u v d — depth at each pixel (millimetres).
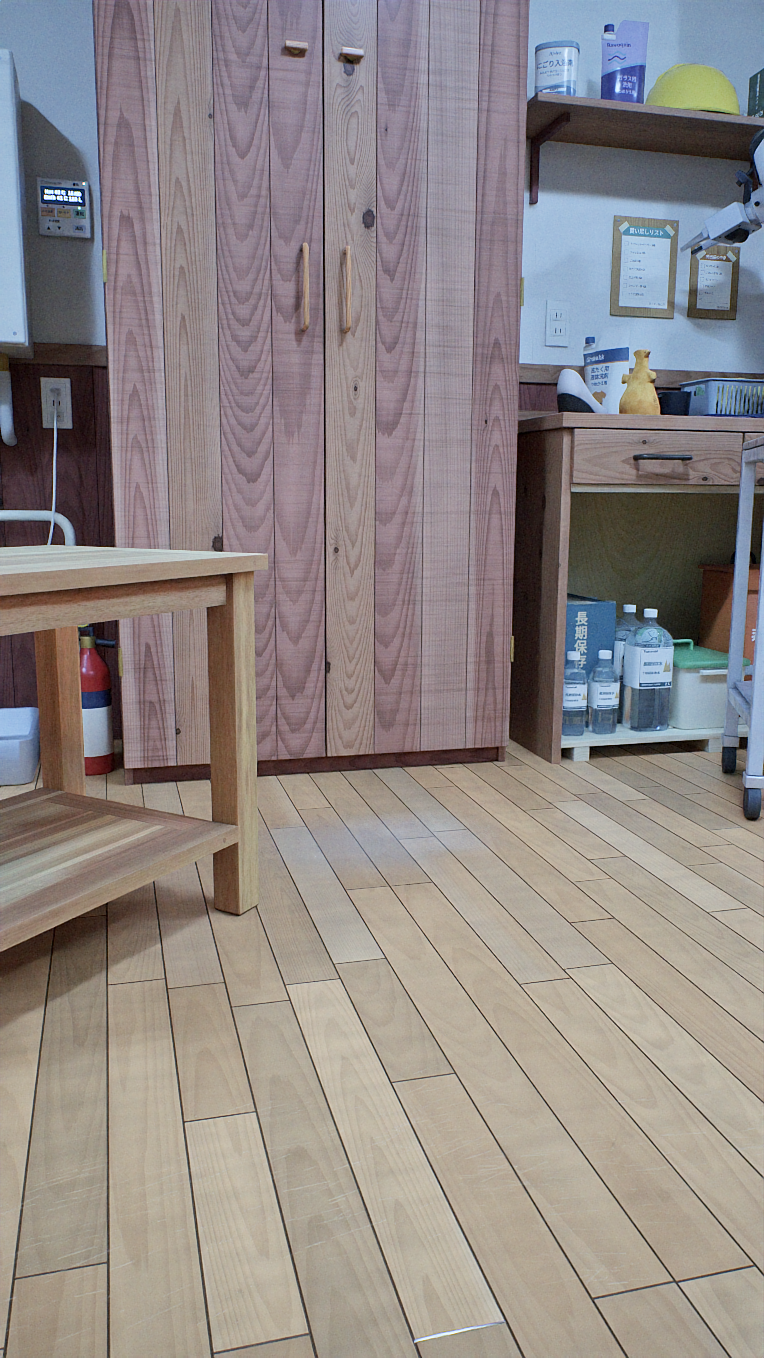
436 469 2311
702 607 2866
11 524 2548
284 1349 779
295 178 2126
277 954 1447
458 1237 898
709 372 2953
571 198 2779
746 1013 1290
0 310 2233
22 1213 924
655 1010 1297
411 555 2331
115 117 2020
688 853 1869
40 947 1464
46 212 2436
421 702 2399
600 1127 1055
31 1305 819
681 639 2774
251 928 1533
